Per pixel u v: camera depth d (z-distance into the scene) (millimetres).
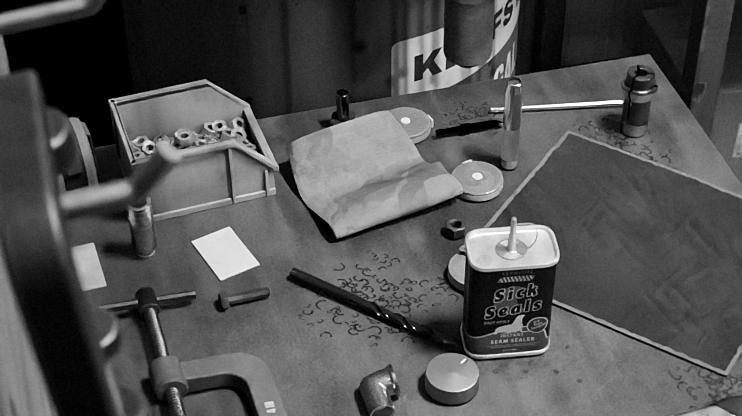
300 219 1383
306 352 1256
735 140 2274
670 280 1312
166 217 1383
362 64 1673
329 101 1702
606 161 1438
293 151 1413
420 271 1329
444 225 1375
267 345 1262
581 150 1451
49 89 2383
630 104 1499
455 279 1303
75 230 1375
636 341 1260
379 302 1300
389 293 1308
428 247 1352
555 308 1292
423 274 1326
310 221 1381
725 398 1178
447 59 1722
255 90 1702
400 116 1479
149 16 1731
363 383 1205
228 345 1263
